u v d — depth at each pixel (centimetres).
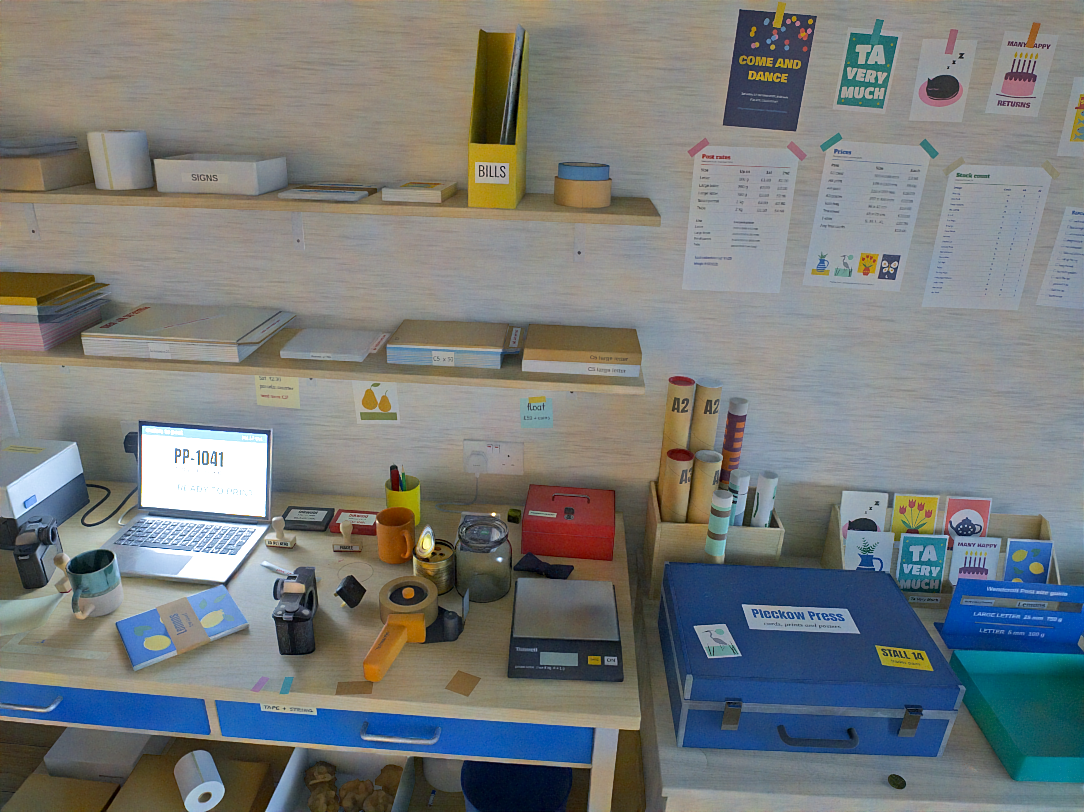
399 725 127.3
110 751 180.9
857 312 159.2
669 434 161.1
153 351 145.4
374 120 149.0
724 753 125.4
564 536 158.3
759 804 120.7
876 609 137.6
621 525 173.3
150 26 144.0
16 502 150.0
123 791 166.8
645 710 155.6
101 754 179.9
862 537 165.1
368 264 160.7
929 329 159.8
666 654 142.1
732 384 167.2
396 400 173.0
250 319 156.5
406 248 158.9
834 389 166.4
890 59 139.6
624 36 140.7
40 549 143.0
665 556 158.9
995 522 169.5
